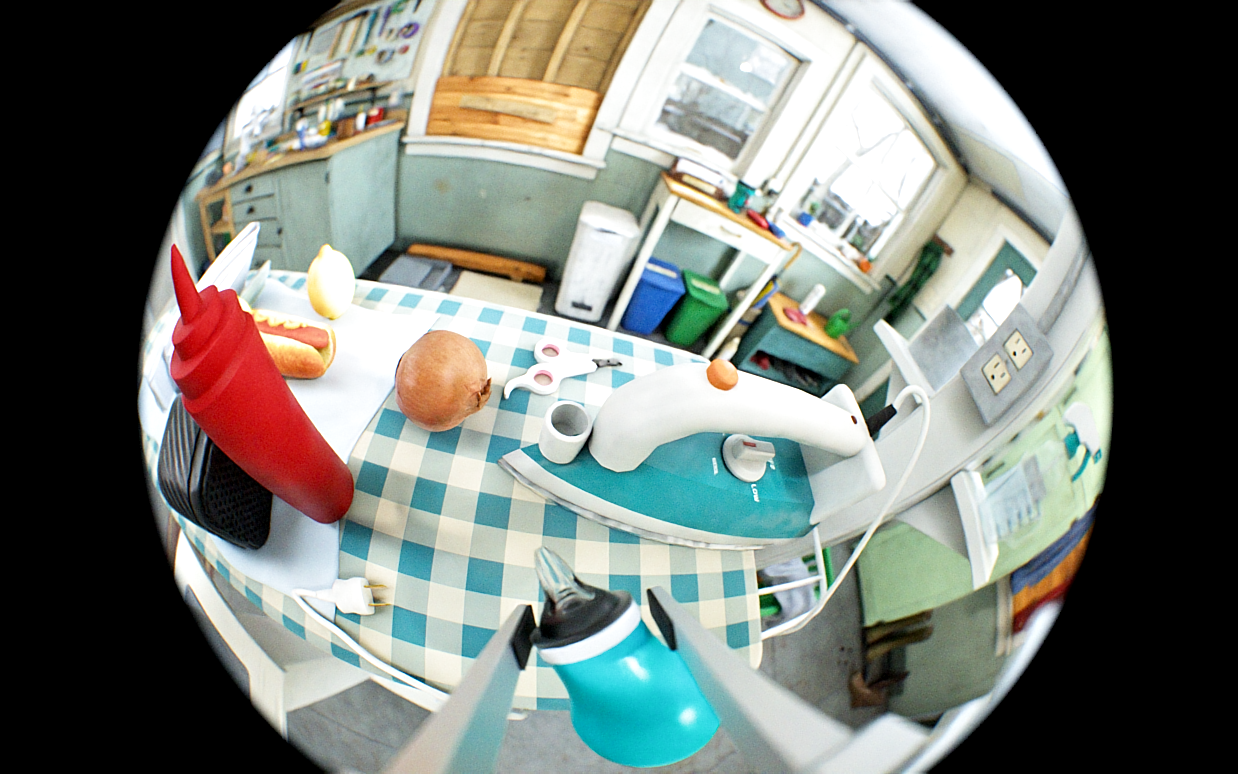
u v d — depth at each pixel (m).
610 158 1.273
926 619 0.819
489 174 1.282
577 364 0.306
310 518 0.134
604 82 0.945
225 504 0.058
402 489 0.185
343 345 0.223
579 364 0.307
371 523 0.160
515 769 0.388
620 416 0.159
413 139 0.977
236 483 0.075
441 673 0.118
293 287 0.225
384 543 0.156
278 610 0.074
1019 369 0.112
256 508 0.092
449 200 1.362
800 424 0.162
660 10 0.571
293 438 0.091
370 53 0.407
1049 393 0.085
